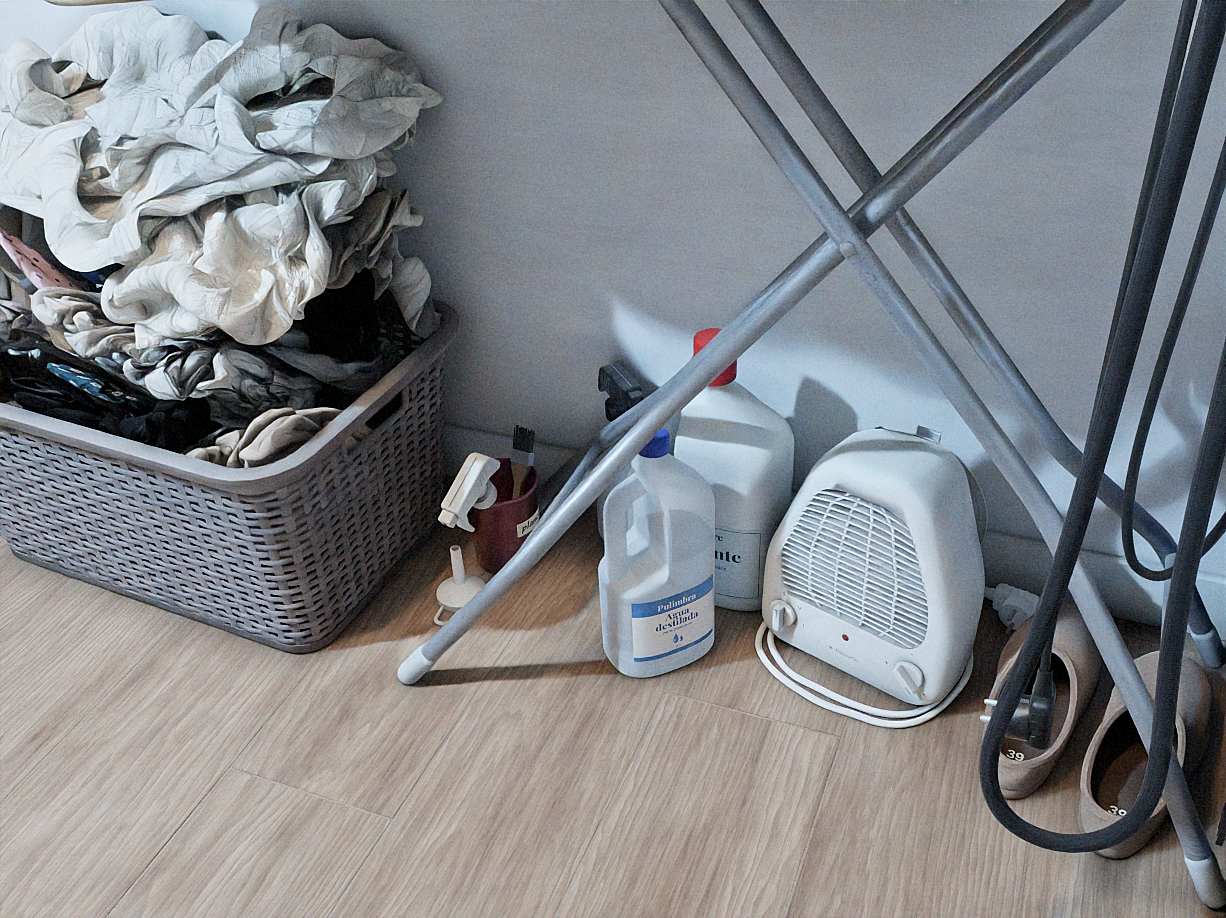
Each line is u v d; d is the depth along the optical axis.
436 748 1.279
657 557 1.289
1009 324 1.259
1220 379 0.700
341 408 1.559
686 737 1.278
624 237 1.373
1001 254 1.220
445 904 1.126
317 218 1.224
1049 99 1.121
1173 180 0.650
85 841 1.200
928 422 1.359
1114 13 1.061
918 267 1.076
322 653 1.403
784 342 1.371
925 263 1.070
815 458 1.444
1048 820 1.174
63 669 1.398
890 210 0.973
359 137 1.218
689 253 1.353
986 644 1.371
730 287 1.358
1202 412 1.234
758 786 1.222
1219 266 1.148
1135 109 1.098
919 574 1.205
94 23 1.402
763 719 1.294
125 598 1.495
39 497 1.429
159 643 1.427
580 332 1.470
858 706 1.295
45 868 1.176
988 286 1.244
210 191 1.203
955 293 1.079
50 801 1.242
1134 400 1.254
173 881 1.158
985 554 1.417
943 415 1.347
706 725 1.290
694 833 1.179
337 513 1.340
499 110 1.342
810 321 1.344
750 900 1.116
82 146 1.373
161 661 1.402
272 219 1.185
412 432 1.495
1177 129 0.635
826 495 1.247
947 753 1.246
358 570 1.424
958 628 1.227
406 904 1.127
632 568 1.295
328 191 1.222
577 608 1.447
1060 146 1.141
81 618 1.468
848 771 1.232
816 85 1.028
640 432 1.184
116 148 1.286
